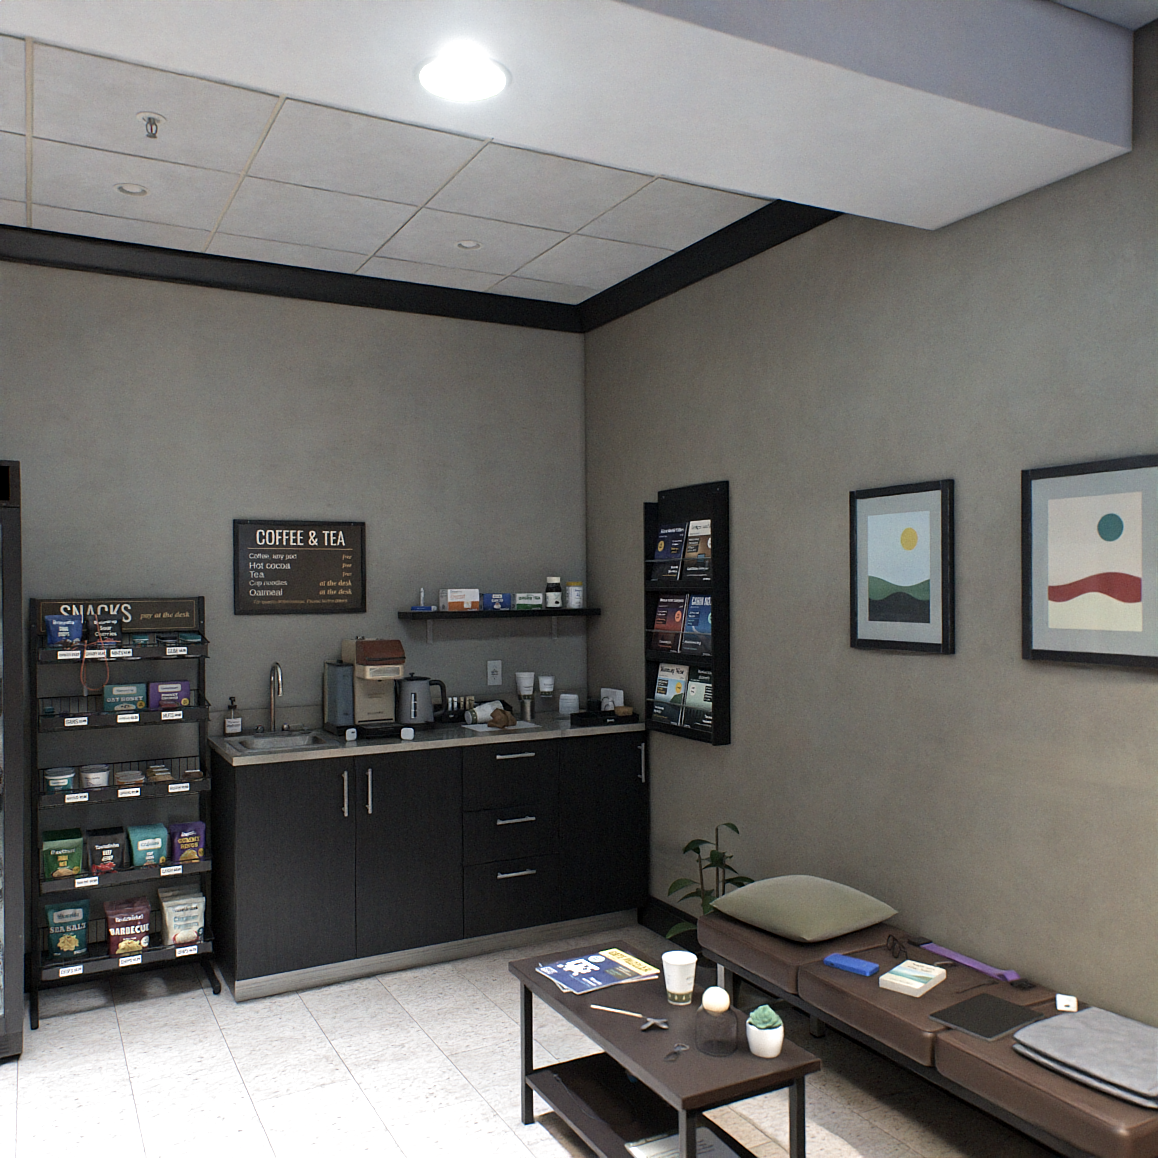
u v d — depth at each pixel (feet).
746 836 13.140
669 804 14.714
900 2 7.346
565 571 16.668
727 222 12.746
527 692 15.873
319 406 14.811
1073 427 9.005
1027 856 9.463
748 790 13.092
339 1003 12.575
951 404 10.172
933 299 10.365
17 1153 9.408
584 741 14.607
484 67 7.198
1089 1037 7.764
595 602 16.575
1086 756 8.928
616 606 15.983
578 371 16.775
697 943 14.037
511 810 14.079
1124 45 8.483
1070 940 9.093
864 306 11.210
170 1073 10.858
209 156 10.729
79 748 13.382
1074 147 8.458
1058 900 9.190
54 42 8.533
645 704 14.728
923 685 10.520
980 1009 8.616
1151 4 8.126
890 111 7.755
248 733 14.298
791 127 7.996
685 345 14.243
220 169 11.058
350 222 12.651
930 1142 9.410
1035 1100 7.411
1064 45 8.149
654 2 6.396
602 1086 9.493
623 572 15.785
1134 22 8.376
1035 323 9.333
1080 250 8.941
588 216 12.492
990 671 9.792
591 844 14.662
